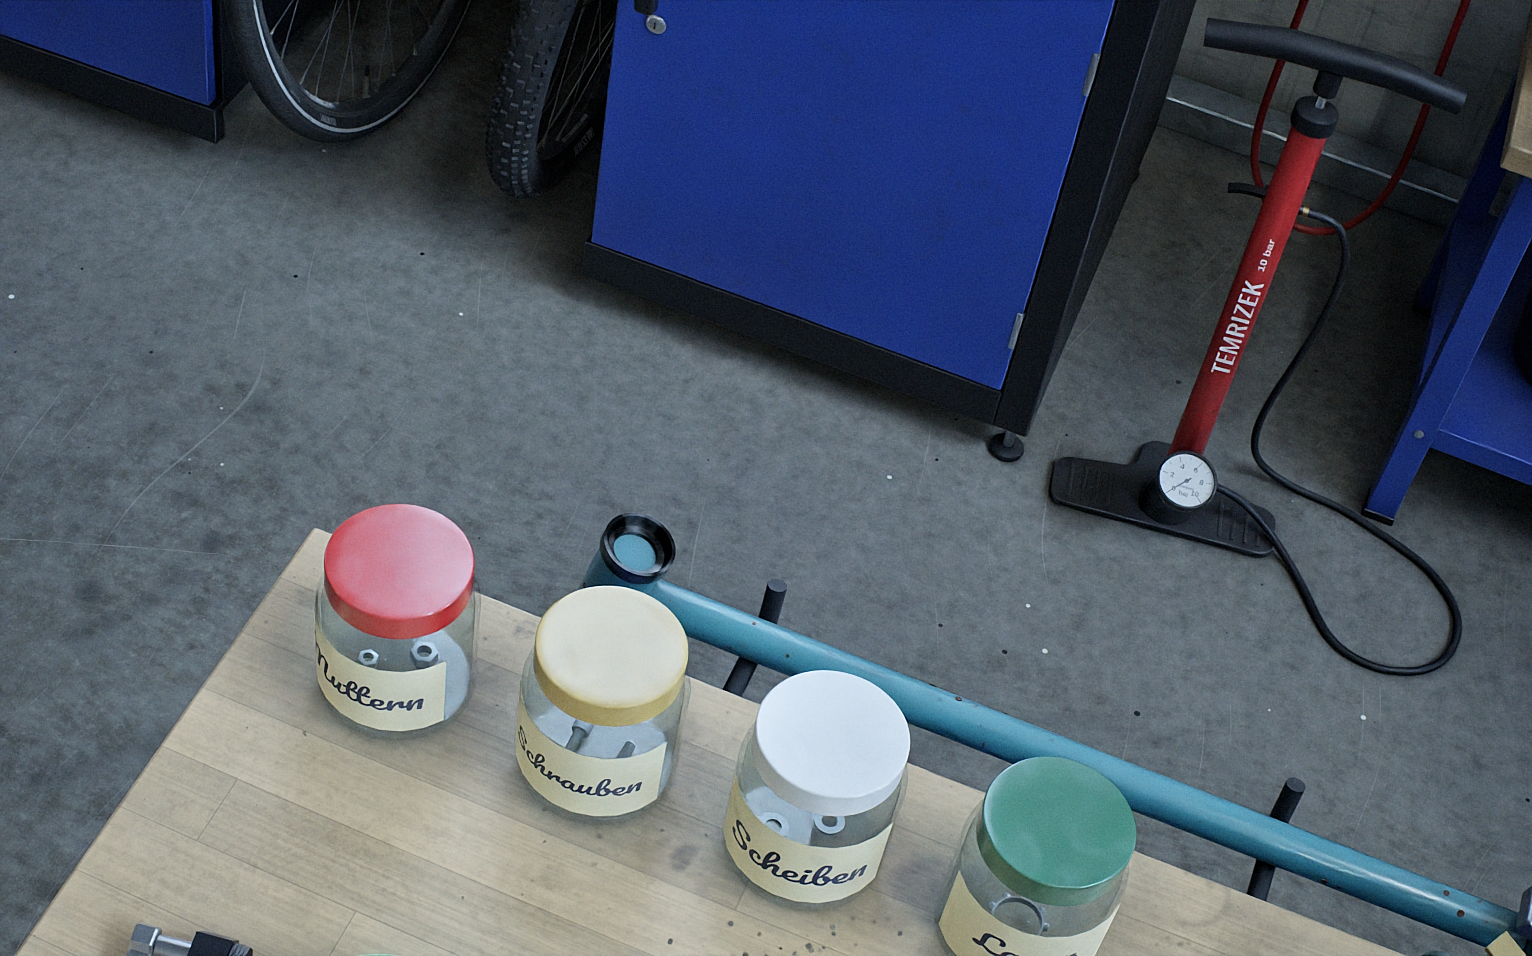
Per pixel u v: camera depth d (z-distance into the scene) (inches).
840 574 94.02
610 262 99.69
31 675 85.96
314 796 44.23
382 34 115.08
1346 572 97.32
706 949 42.92
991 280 91.93
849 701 42.41
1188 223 112.11
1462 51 109.61
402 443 96.21
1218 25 80.04
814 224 93.59
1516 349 98.25
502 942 42.52
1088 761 49.08
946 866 44.79
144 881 42.48
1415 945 84.59
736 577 93.29
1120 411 102.43
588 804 43.79
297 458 94.98
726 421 99.20
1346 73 79.61
